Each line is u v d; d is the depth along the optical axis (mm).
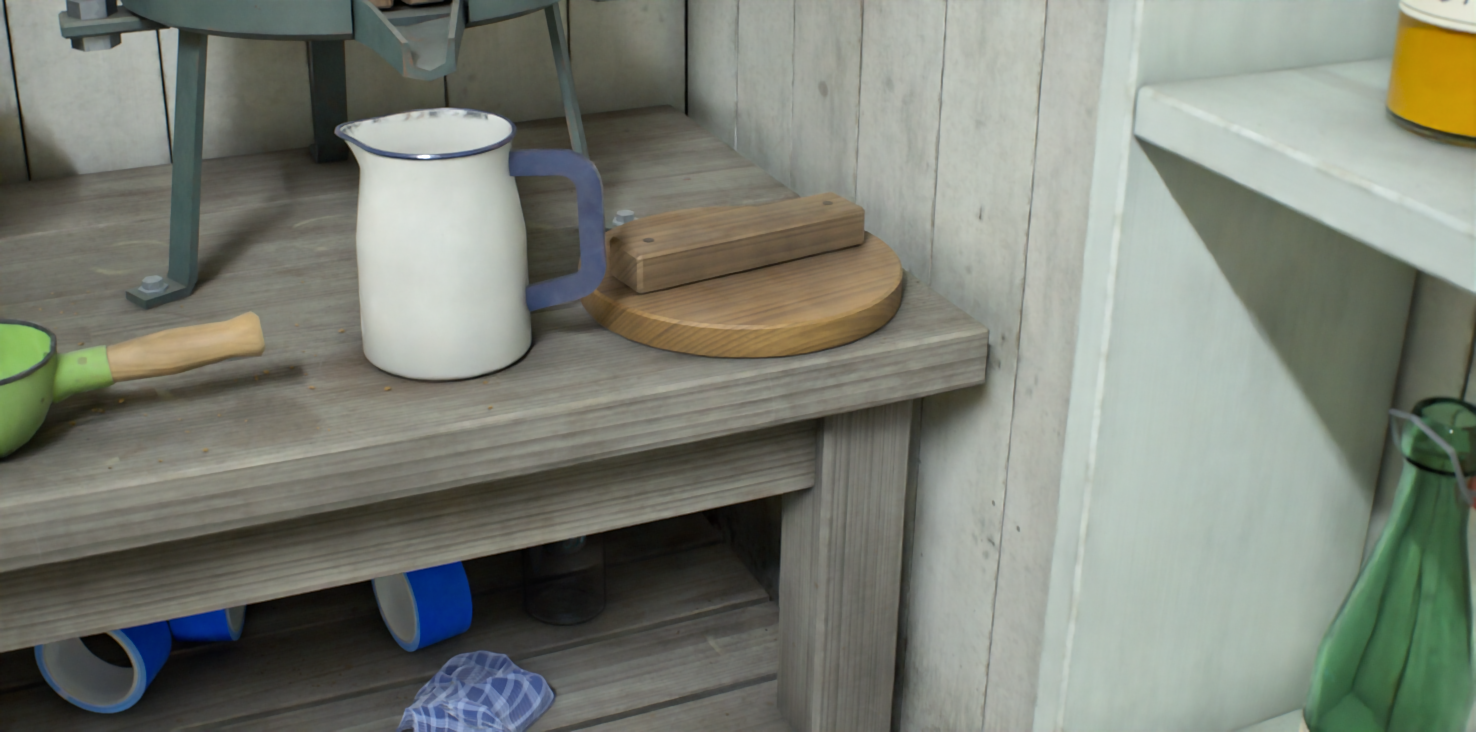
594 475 1083
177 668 1327
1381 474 815
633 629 1396
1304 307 741
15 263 1214
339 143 1431
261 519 948
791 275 1138
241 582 1007
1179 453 742
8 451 918
